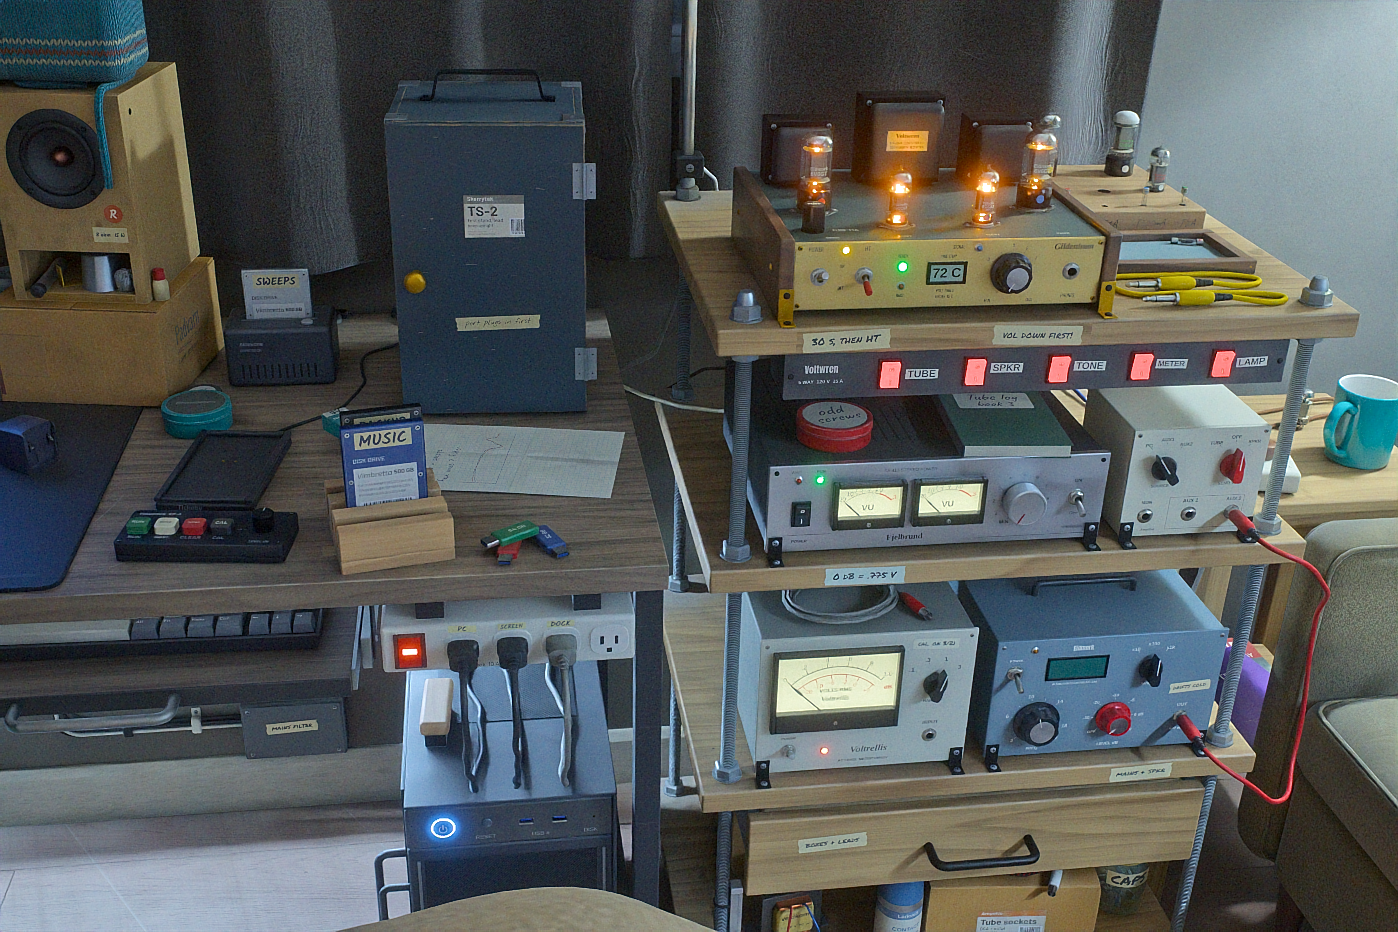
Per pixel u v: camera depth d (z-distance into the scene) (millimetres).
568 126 1412
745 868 1565
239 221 1694
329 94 1633
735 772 1522
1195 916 1963
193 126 1664
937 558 1421
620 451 1474
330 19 1604
